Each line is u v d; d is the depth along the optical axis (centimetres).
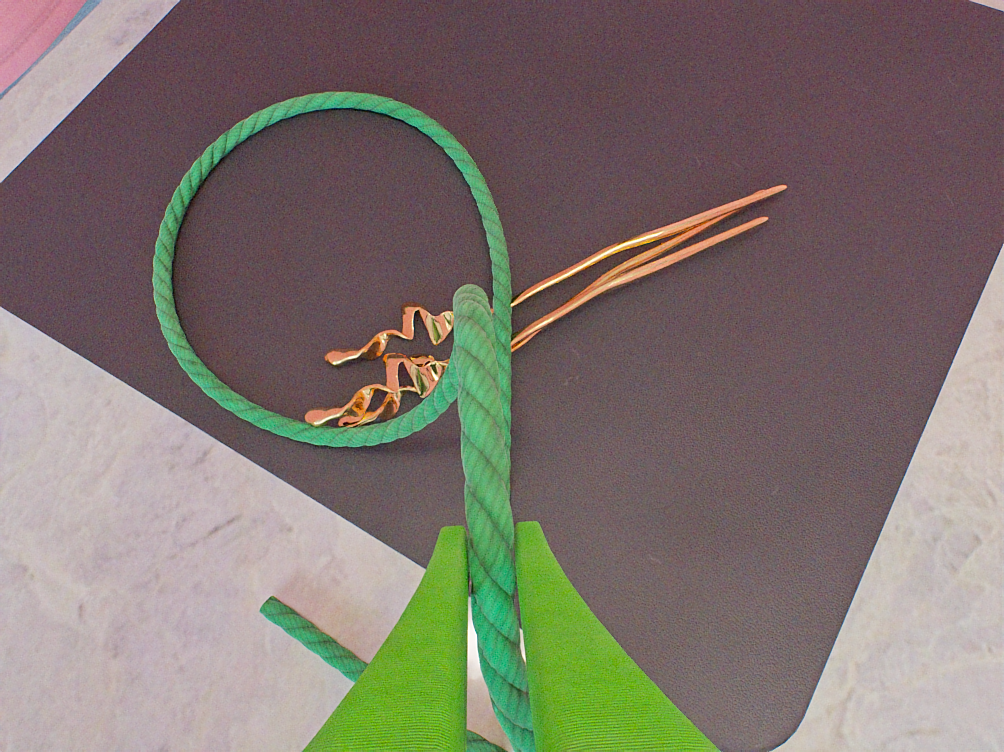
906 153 28.1
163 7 34.0
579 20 31.6
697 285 26.5
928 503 23.6
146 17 33.8
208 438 25.9
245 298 27.4
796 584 22.5
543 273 27.1
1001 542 23.0
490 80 30.7
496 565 9.9
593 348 25.8
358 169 29.4
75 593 24.1
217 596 23.8
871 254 26.6
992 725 21.2
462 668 7.6
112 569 24.3
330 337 26.6
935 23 30.4
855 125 28.7
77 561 24.5
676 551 23.1
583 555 23.2
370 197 28.8
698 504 23.6
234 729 22.3
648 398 25.0
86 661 23.3
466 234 27.9
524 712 10.4
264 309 27.2
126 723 22.5
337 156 29.7
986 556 22.9
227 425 25.6
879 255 26.5
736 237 27.2
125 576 24.2
